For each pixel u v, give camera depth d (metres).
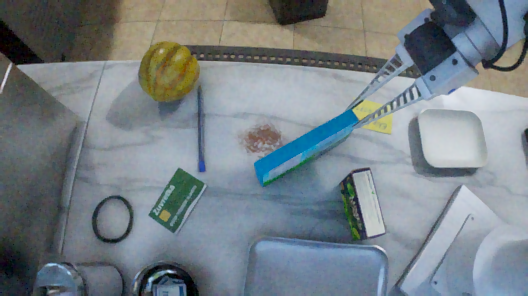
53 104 0.408
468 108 0.481
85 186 0.457
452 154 0.453
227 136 0.475
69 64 0.529
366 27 1.634
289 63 1.557
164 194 0.449
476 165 0.433
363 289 0.400
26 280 0.352
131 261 0.422
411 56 0.297
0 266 0.304
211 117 0.485
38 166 0.384
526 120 0.472
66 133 0.448
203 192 0.450
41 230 0.392
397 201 0.438
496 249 0.319
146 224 0.438
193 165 0.463
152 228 0.436
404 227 0.427
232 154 0.466
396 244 0.420
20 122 0.341
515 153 0.454
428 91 0.313
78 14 1.583
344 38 1.611
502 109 0.479
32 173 0.372
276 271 0.411
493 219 0.408
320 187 0.448
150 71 0.421
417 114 0.479
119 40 1.656
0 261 0.305
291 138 0.471
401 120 0.476
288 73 0.505
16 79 0.324
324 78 0.501
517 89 1.509
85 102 0.502
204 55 1.586
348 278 0.405
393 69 1.538
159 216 0.439
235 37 1.627
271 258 0.417
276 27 1.641
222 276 0.415
